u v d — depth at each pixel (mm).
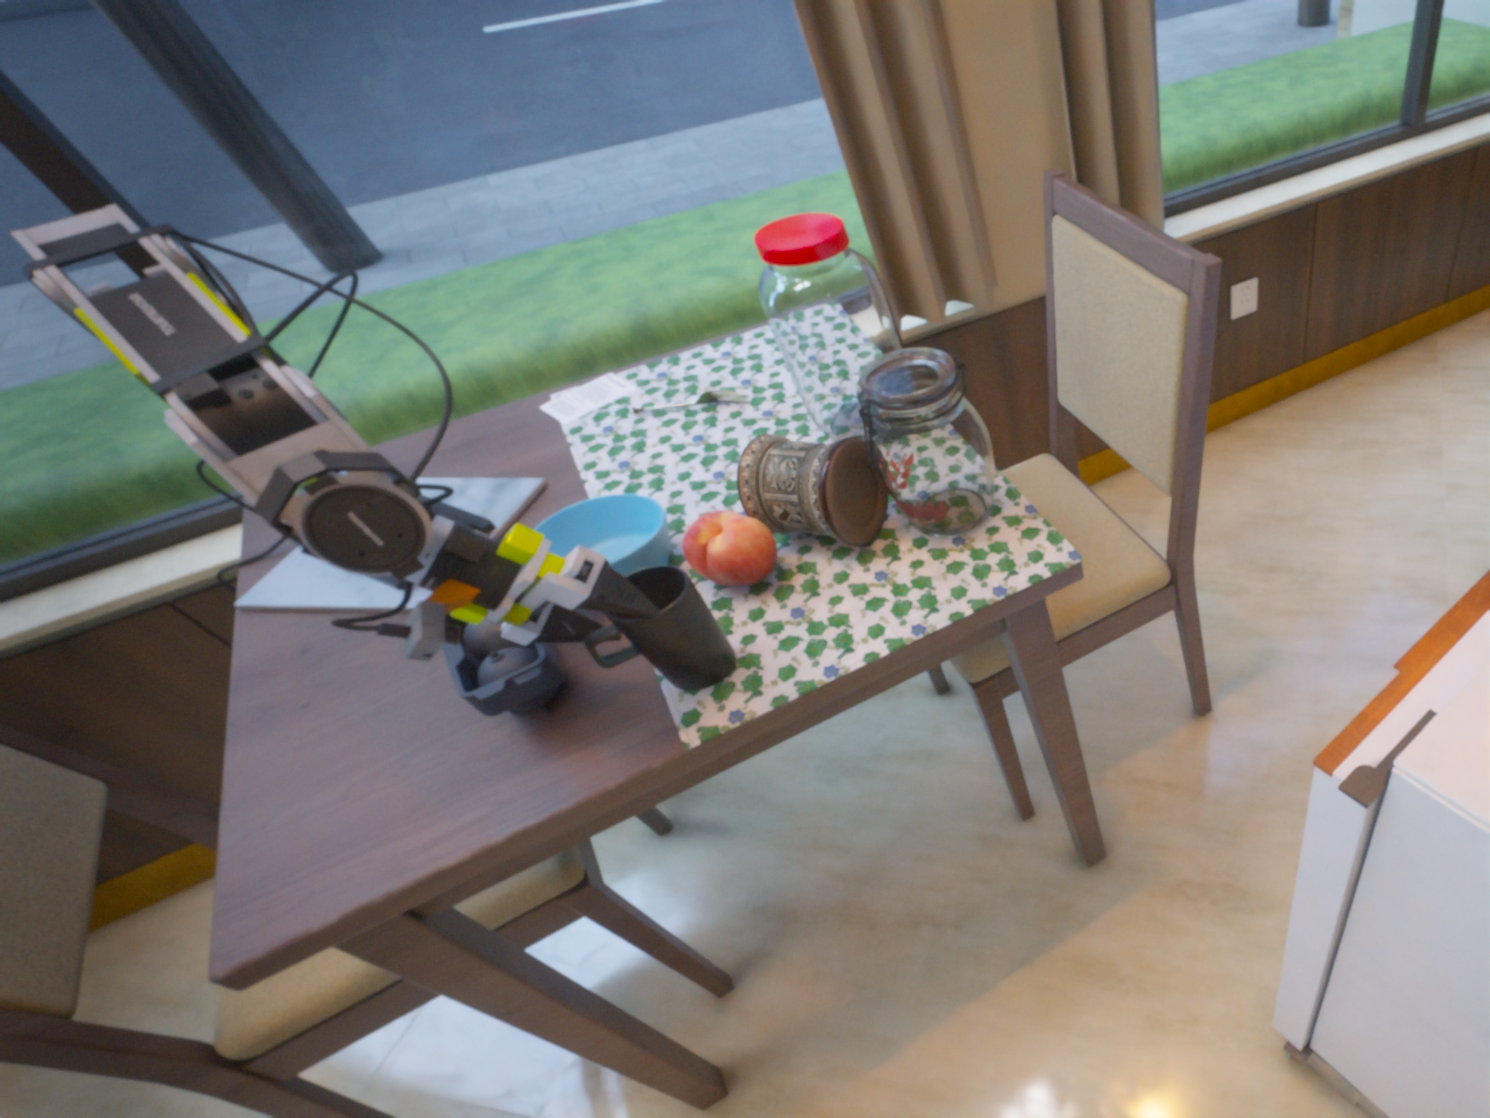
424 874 716
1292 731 1706
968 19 1426
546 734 809
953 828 1591
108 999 1442
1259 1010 1351
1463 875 652
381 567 570
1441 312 2664
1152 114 1621
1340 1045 1123
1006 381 1907
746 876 1544
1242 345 2259
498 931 1050
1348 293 2368
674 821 1627
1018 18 1468
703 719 812
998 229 1685
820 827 1605
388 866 722
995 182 1623
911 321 1705
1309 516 2141
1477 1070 858
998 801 1626
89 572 1290
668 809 1645
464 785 774
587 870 1103
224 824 757
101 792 1008
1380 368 2584
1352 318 2444
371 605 926
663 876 1551
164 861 1521
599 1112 1292
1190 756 1676
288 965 693
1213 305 1067
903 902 1497
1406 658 742
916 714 1774
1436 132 2283
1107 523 1435
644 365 1264
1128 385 1268
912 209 1479
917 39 1328
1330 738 1691
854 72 1326
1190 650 1551
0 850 871
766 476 899
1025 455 2071
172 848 1517
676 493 1051
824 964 1429
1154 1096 1275
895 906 1493
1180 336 1115
